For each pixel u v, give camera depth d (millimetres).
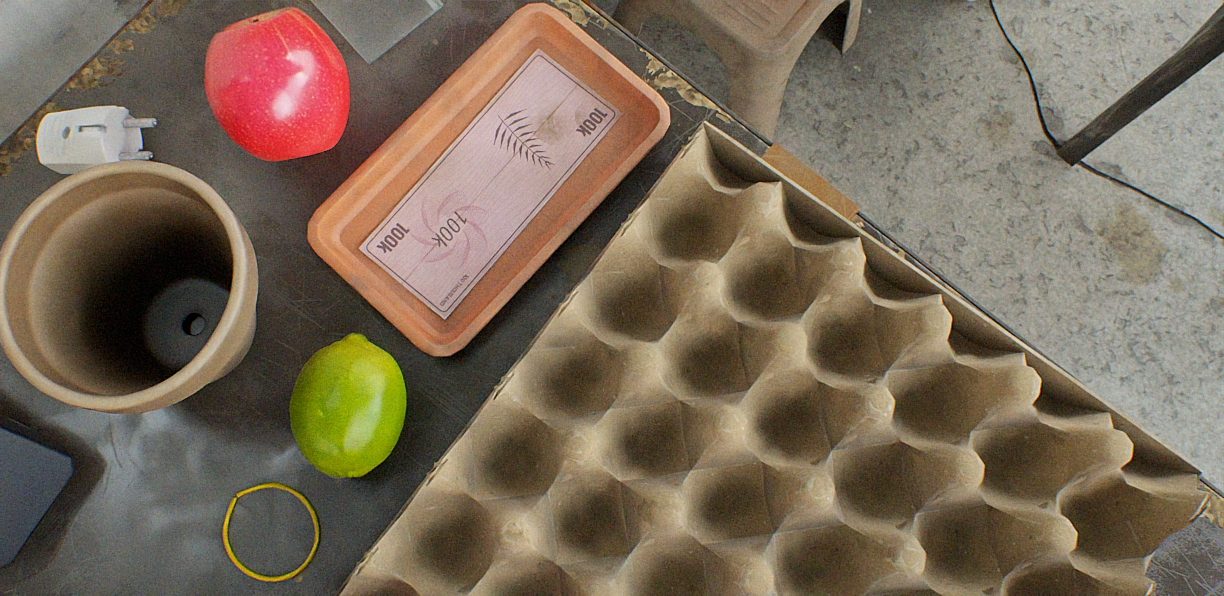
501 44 586
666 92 596
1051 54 1578
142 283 551
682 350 553
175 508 542
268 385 557
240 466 547
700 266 510
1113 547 528
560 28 588
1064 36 1585
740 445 508
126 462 548
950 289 570
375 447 507
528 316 566
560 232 558
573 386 555
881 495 540
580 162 581
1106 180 1533
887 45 1581
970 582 516
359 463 508
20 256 478
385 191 578
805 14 1308
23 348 466
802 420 549
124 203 502
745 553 500
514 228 572
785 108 1557
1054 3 1598
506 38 586
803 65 1573
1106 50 1580
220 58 521
